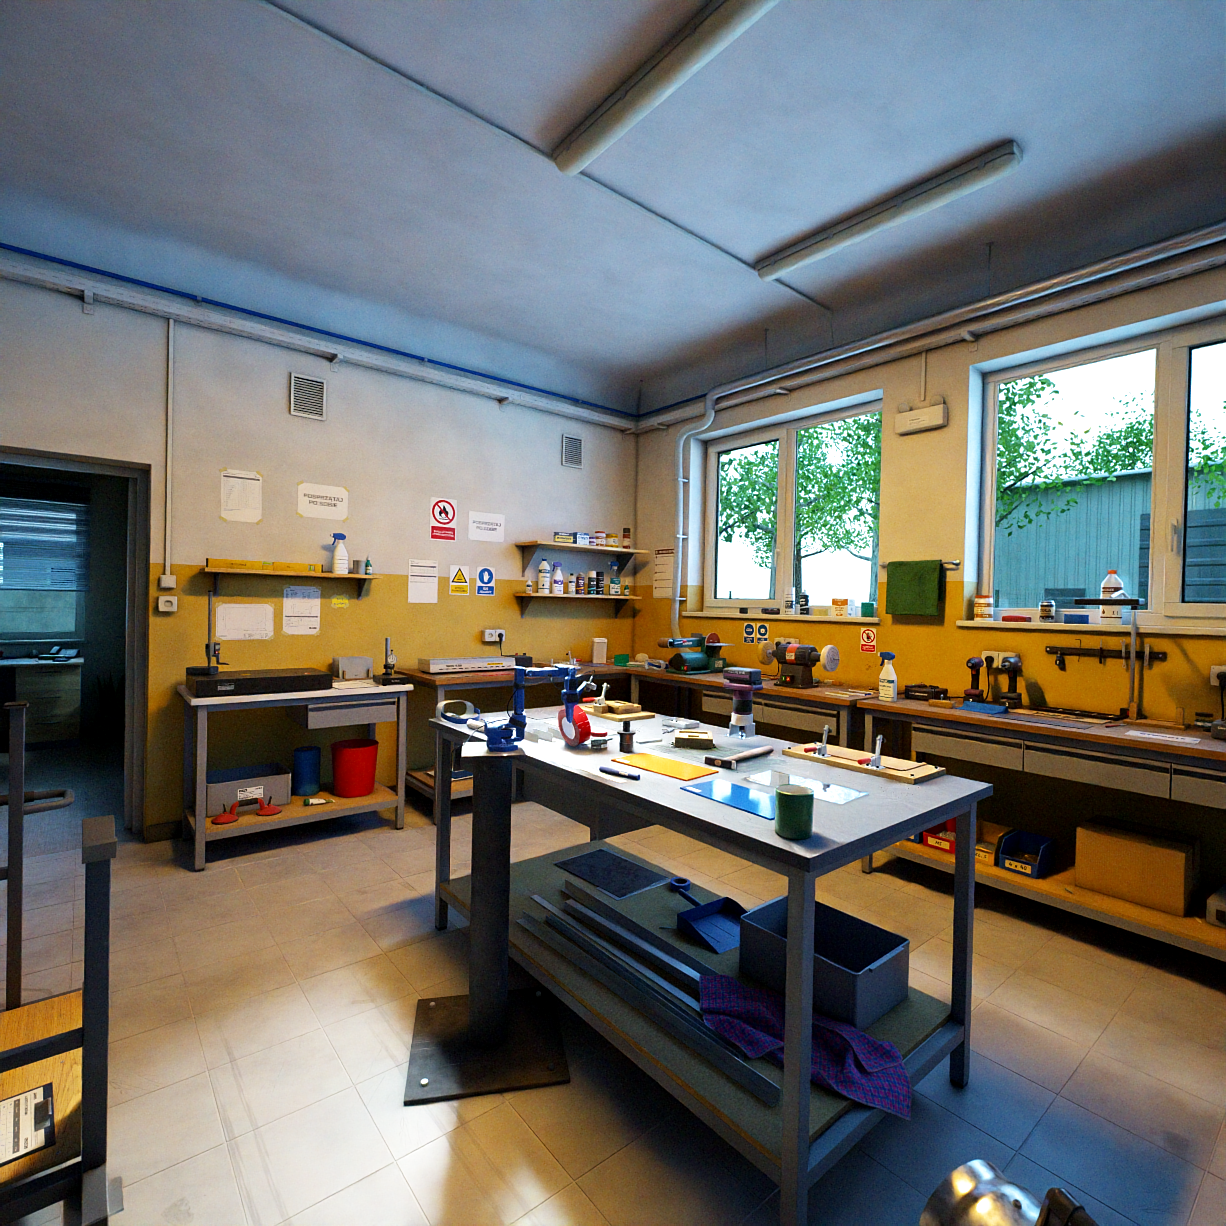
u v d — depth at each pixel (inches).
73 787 175.69
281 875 122.82
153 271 135.95
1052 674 126.67
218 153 108.37
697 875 126.90
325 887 118.12
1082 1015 85.14
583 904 96.70
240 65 90.33
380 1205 56.34
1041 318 128.76
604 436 213.69
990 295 129.14
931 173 109.56
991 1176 44.15
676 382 207.49
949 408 142.32
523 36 84.74
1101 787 120.40
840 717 133.95
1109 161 105.75
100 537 245.36
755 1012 69.41
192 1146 61.95
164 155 109.15
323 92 94.83
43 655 224.17
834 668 145.15
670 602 209.46
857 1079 61.07
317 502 157.52
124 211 125.36
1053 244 126.46
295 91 94.76
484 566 186.67
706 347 185.11
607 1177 59.56
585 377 205.86
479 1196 57.39
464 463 182.01
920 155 105.29
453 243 134.11
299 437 154.67
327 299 156.16
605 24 82.74
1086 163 106.33
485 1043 75.65
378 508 166.97
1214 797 89.59
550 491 200.60
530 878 105.43
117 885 117.15
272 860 129.74
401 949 97.70
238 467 146.70
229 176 114.25
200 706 123.23
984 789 70.32
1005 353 133.75
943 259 136.22
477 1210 56.06
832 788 68.80
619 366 201.30
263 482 149.98
